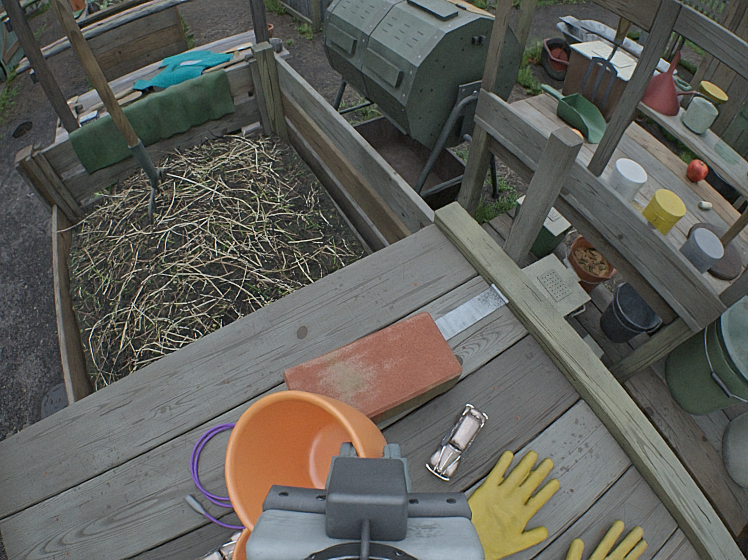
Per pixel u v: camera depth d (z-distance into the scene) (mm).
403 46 1276
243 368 604
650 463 493
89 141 1126
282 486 172
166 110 1240
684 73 3493
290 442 329
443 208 767
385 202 1052
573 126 1160
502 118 1081
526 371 608
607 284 1841
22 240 1959
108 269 997
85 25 2183
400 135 2371
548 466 508
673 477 476
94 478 486
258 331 641
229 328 643
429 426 560
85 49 677
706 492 867
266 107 1459
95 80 743
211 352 617
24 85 3263
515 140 1079
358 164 1096
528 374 605
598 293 1613
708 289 713
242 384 589
